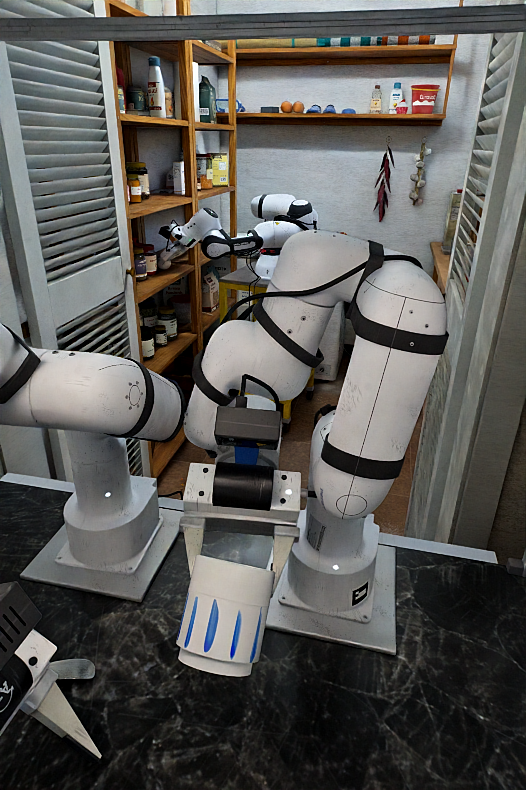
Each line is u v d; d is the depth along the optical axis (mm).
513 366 889
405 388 475
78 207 1463
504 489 1004
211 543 841
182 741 567
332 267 532
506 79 984
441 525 1188
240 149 3457
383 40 2835
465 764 553
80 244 1508
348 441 506
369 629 689
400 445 507
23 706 396
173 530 855
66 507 788
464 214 1423
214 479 547
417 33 551
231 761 550
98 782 531
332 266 532
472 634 696
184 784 530
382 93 3139
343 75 3148
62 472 1525
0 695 346
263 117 3199
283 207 2431
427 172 3257
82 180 1457
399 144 3229
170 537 840
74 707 599
